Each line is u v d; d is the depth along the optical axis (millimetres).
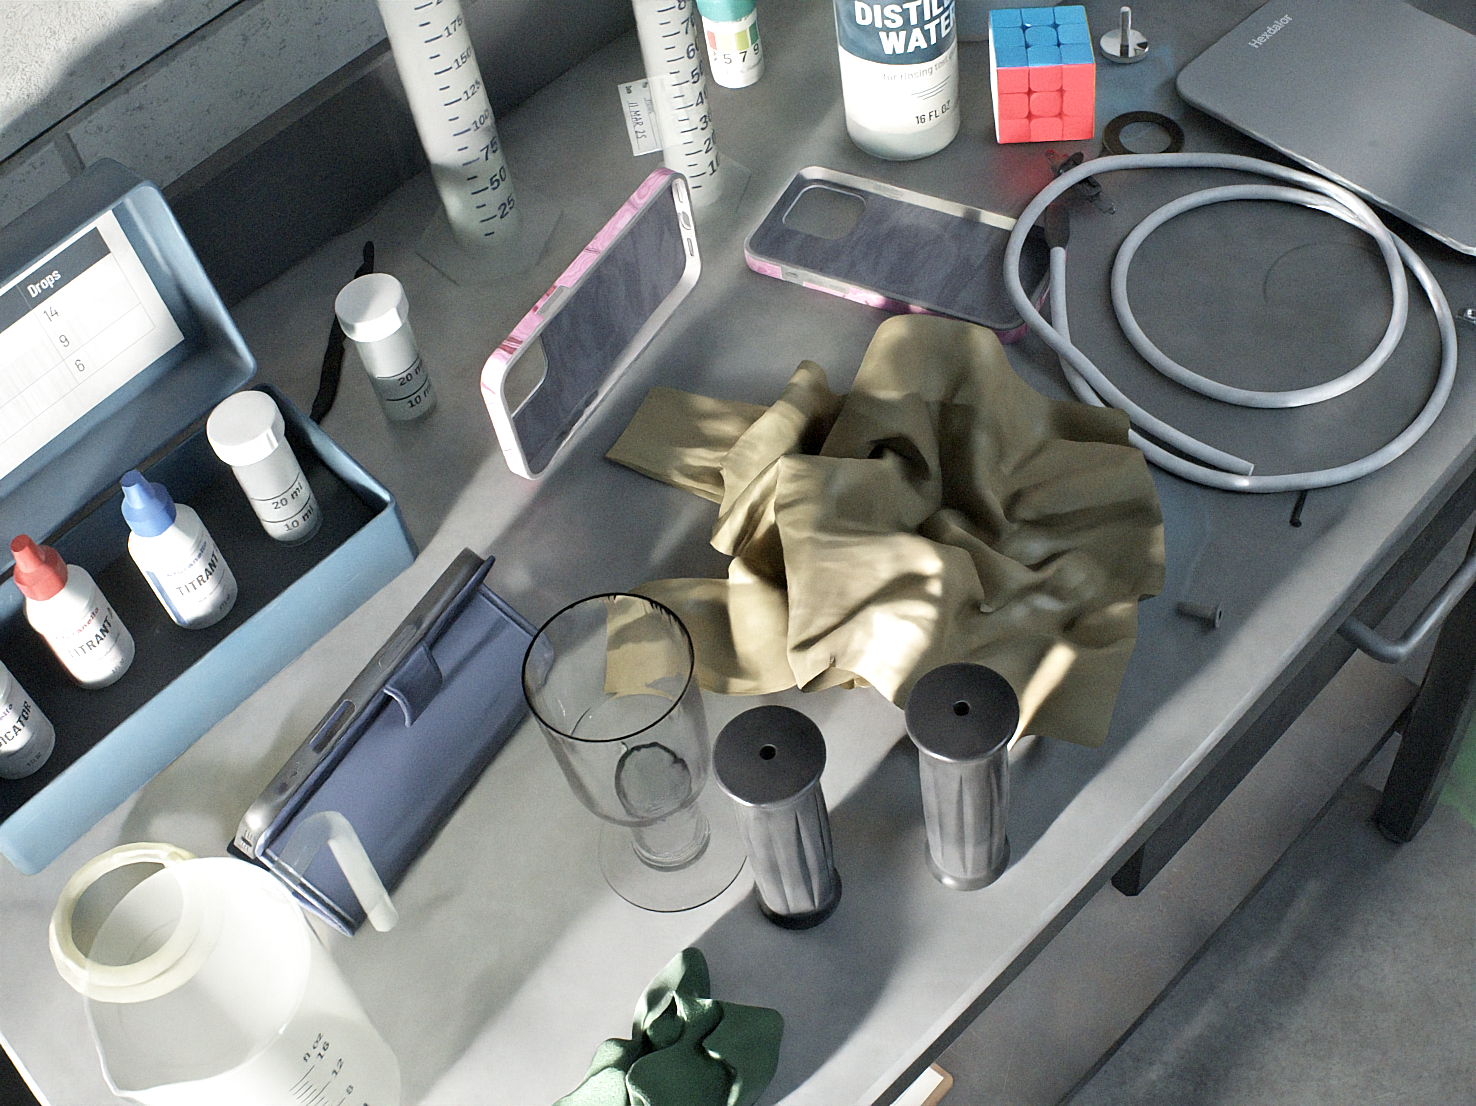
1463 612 1334
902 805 741
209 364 896
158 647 825
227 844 768
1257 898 1617
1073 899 711
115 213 853
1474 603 1316
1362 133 930
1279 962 1576
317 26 975
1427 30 980
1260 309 884
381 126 985
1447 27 980
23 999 731
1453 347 844
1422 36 977
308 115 942
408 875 749
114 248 860
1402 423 829
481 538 856
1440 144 919
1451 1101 1469
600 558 839
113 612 805
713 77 1050
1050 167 945
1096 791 733
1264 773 1476
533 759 777
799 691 781
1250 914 1609
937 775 643
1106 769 739
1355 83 956
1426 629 867
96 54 877
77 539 839
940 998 687
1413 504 800
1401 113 937
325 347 951
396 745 751
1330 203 913
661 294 930
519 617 789
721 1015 672
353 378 933
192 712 788
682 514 849
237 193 936
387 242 996
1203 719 747
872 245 941
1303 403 839
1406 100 944
